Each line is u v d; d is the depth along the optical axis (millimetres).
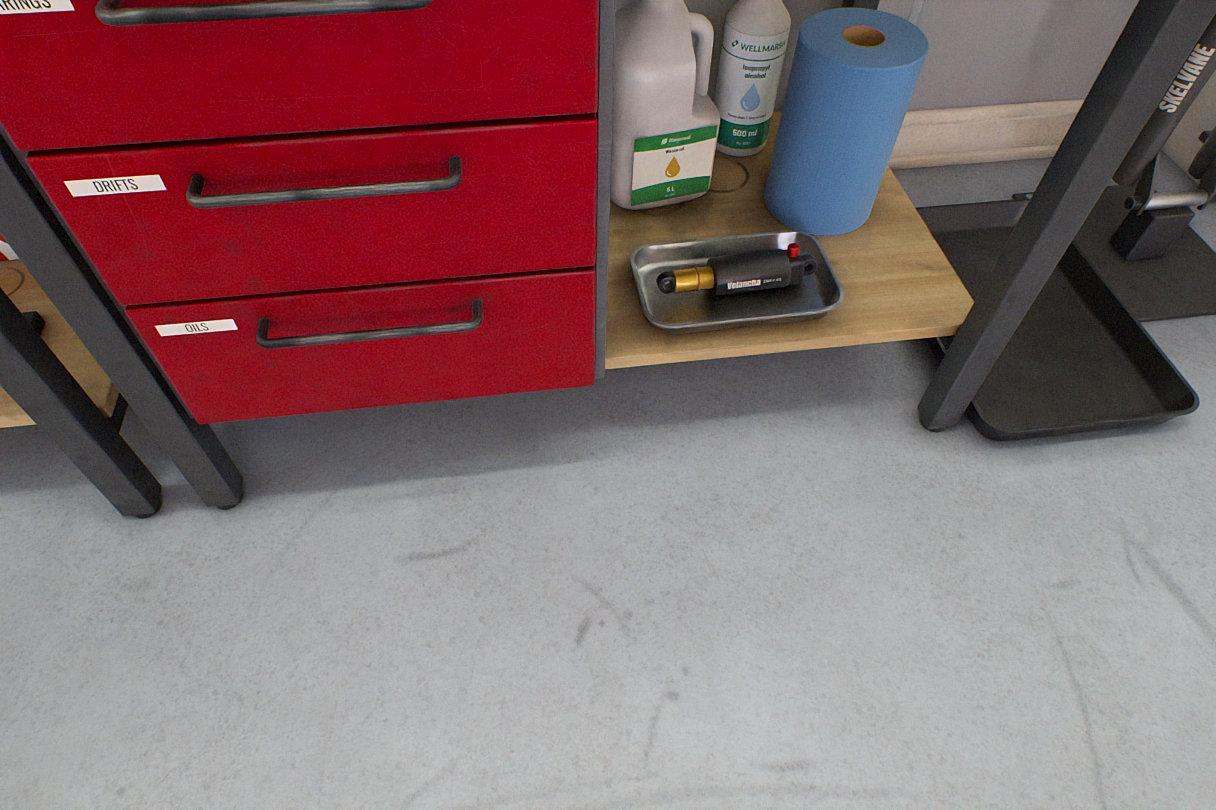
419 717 808
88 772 772
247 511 963
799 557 928
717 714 812
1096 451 1030
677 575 912
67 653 848
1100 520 963
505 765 779
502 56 557
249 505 968
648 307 952
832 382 1103
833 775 776
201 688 825
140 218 621
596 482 993
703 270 940
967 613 885
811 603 891
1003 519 963
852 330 935
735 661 848
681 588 902
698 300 964
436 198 644
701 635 866
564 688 828
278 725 802
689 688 829
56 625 868
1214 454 1028
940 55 1286
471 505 971
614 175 1045
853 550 935
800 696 825
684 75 933
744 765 781
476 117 592
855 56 878
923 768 781
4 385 745
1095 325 1175
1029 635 869
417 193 637
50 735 794
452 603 888
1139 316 1179
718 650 856
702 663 846
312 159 601
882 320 946
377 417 1057
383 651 852
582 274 732
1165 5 609
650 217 1069
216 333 728
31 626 867
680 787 768
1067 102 1388
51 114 546
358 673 837
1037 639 866
